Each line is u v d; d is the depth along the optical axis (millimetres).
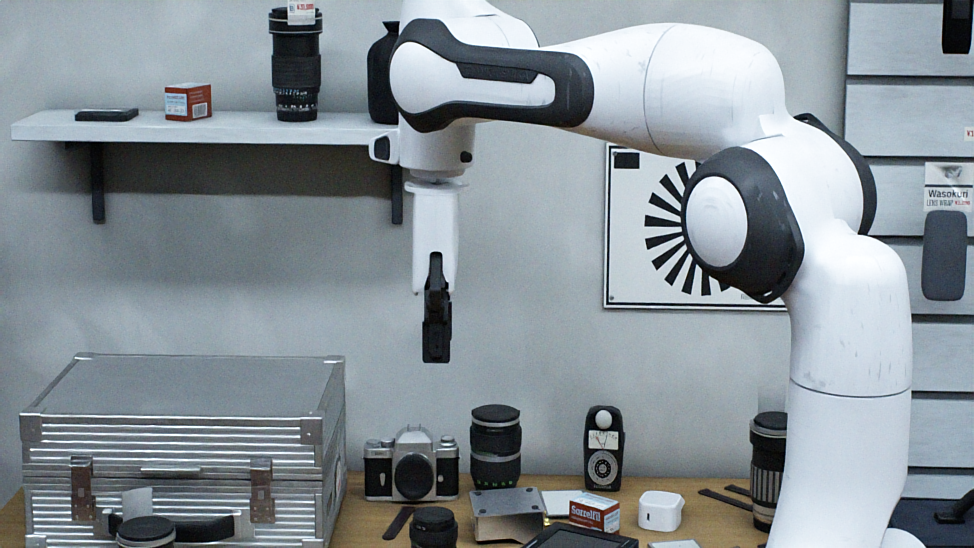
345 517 2317
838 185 1473
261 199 2443
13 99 2432
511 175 2422
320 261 2455
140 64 2416
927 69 2346
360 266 2454
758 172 1412
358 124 2292
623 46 1552
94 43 2413
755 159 1422
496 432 2344
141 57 2414
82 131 2270
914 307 2406
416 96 1654
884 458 1426
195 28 2404
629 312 2450
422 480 2354
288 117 2307
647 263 2429
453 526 2137
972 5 2251
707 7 2369
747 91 1475
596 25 2379
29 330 2491
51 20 2410
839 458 1424
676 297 2436
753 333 2447
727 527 2290
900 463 1440
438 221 1791
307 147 2427
